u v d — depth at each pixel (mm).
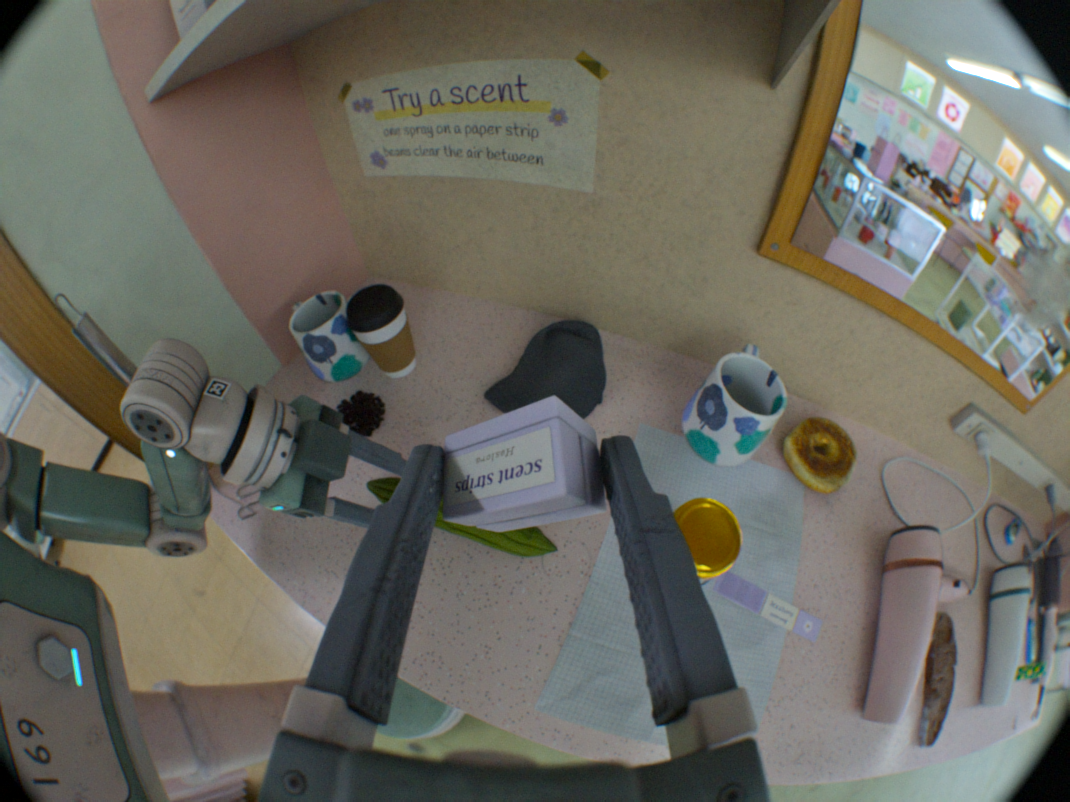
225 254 300
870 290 217
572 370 398
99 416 199
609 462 120
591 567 293
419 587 290
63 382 150
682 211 278
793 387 367
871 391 301
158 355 137
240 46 138
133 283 211
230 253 306
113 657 102
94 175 118
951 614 173
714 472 331
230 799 422
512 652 256
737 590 263
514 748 743
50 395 871
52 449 908
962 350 176
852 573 248
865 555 254
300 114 296
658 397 387
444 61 228
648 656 65
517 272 429
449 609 279
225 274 310
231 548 1102
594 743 205
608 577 286
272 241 355
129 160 147
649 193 279
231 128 228
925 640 137
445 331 462
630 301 392
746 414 262
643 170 262
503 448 119
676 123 214
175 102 151
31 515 84
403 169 353
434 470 124
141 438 136
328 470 210
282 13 111
